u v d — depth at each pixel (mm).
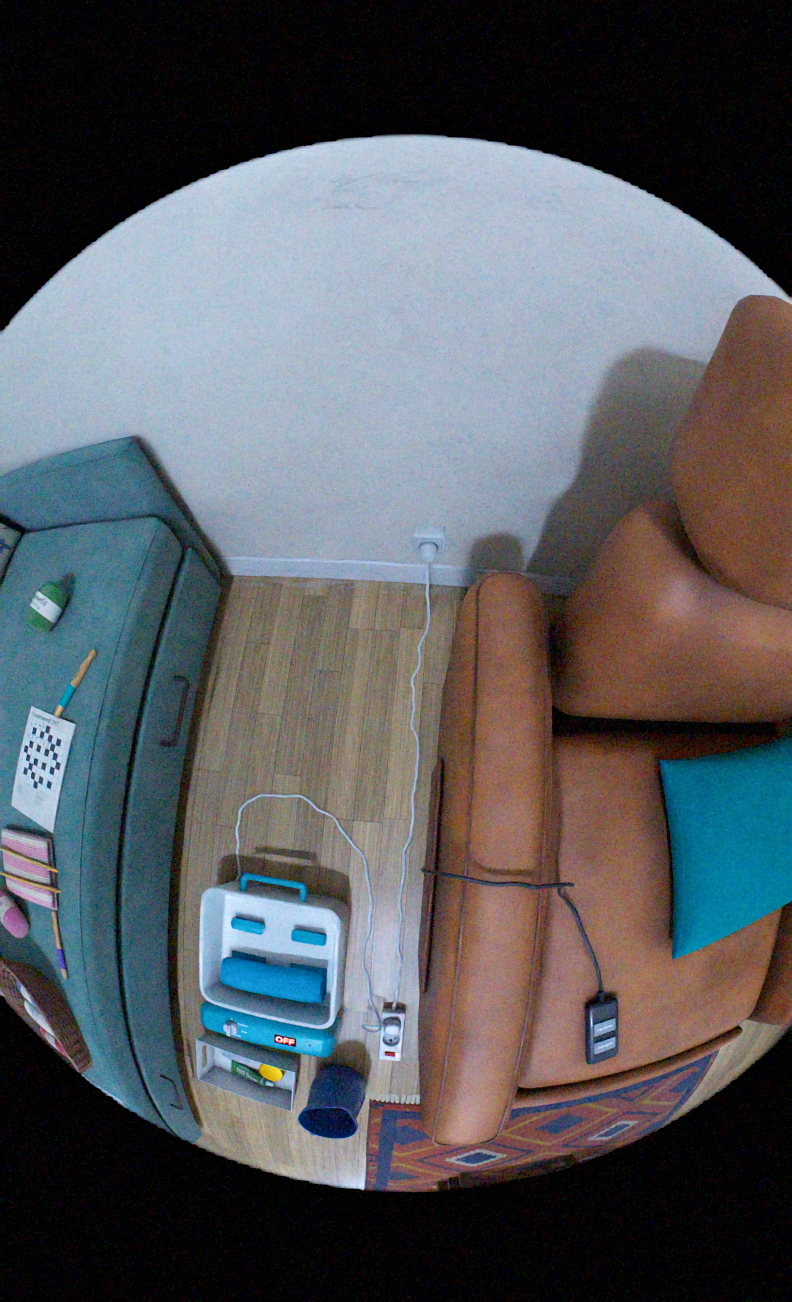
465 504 900
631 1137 521
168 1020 714
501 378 592
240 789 1025
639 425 627
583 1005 467
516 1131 656
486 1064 340
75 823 588
